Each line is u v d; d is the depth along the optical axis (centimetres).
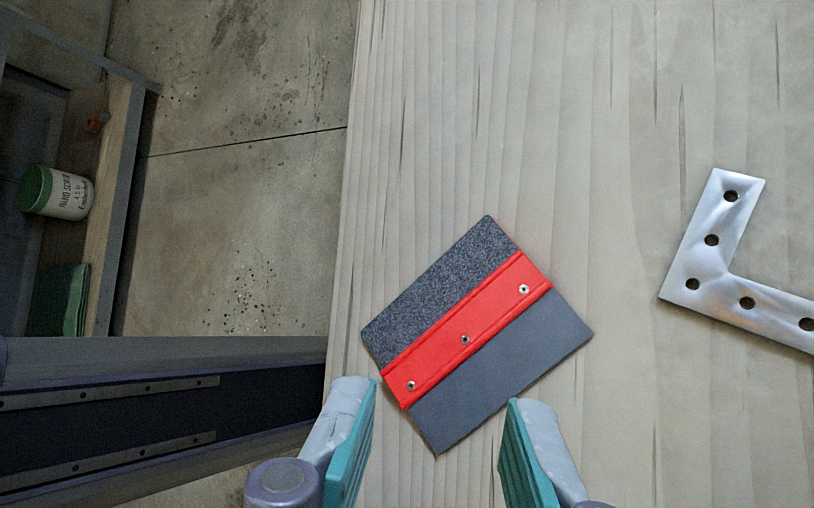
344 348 28.1
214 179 165.1
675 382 20.1
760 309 18.8
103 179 175.6
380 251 28.0
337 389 13.2
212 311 155.5
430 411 24.5
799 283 18.7
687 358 20.1
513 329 23.1
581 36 24.3
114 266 170.9
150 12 200.2
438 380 24.2
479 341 23.4
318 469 10.5
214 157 166.9
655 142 22.0
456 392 24.0
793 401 18.3
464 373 23.9
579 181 23.3
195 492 146.7
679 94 21.8
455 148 26.7
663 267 21.0
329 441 10.9
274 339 65.7
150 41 196.8
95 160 180.1
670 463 19.8
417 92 28.5
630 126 22.6
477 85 26.7
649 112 22.3
